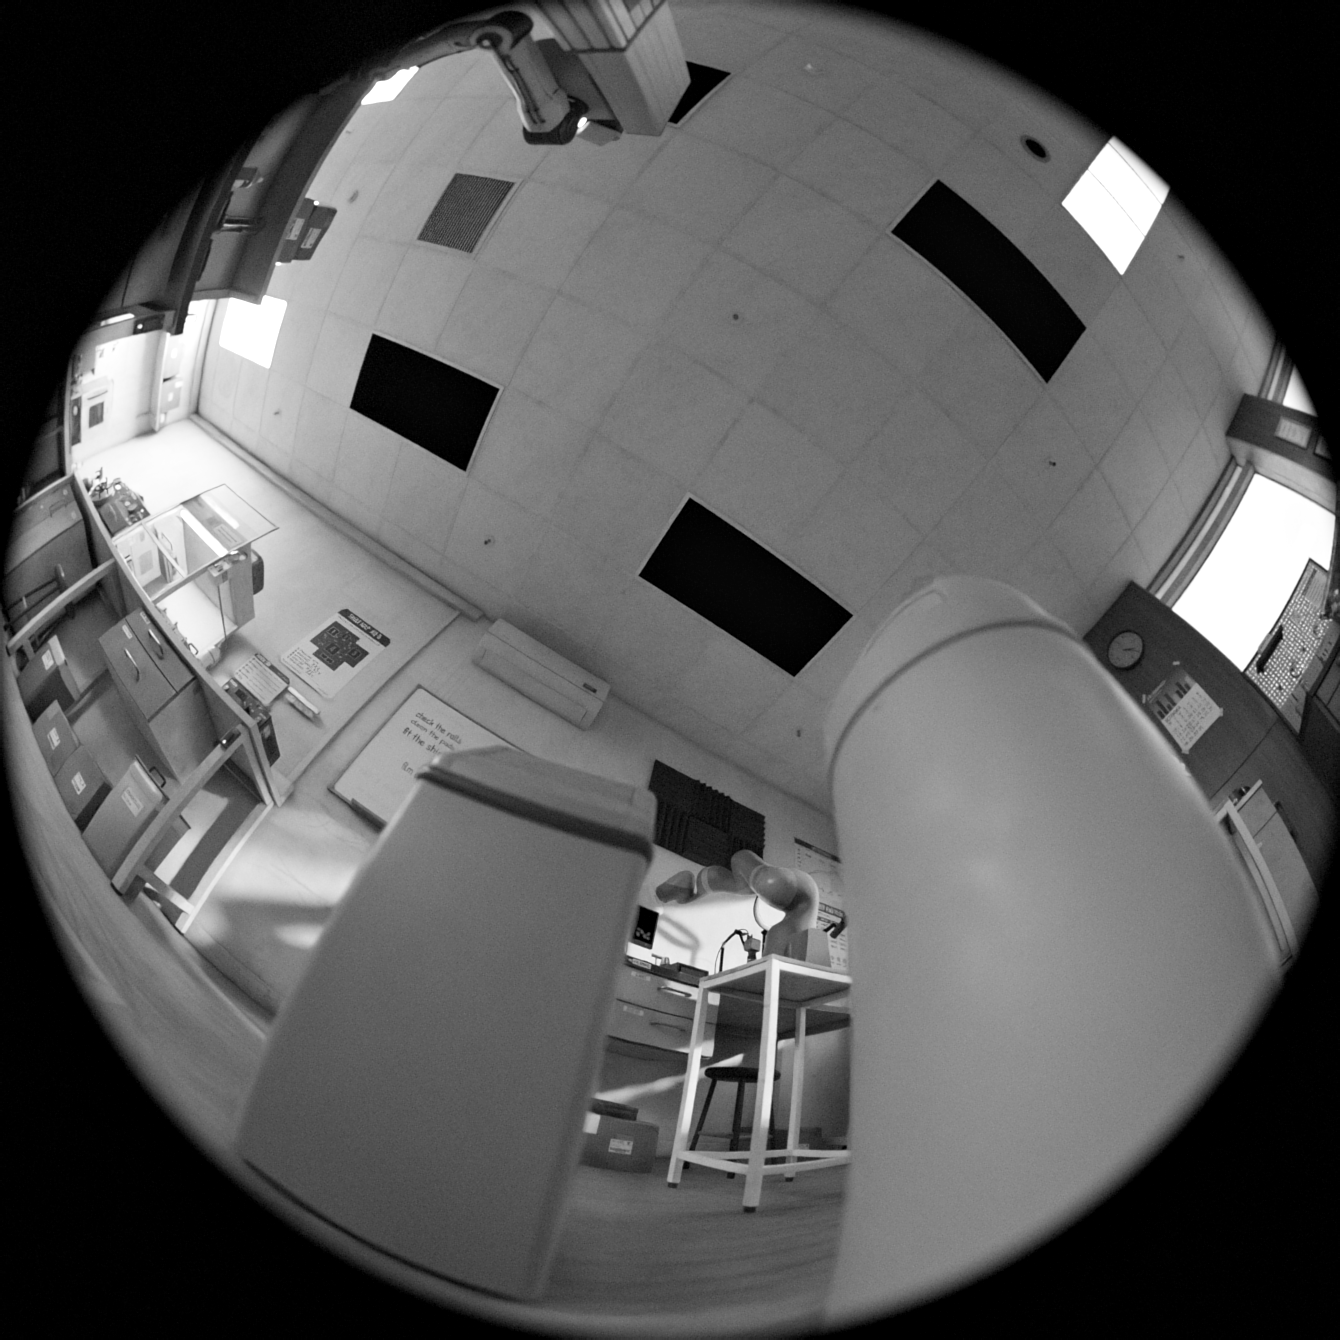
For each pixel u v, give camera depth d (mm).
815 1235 245
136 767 545
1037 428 1582
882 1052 223
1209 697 1074
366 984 287
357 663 1950
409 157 960
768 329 1643
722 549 2310
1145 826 169
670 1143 1069
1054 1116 77
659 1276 134
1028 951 176
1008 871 228
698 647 2681
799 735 2884
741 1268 156
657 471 2127
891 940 289
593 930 426
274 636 1677
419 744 1884
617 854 517
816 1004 1189
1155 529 1600
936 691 407
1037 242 945
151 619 771
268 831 1145
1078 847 197
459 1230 101
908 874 310
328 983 267
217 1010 351
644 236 1420
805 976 1001
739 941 2098
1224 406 849
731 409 1900
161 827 528
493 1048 285
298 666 1688
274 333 1616
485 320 1718
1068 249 880
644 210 1328
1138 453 1405
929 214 1074
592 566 2482
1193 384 933
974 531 1993
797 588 2365
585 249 1476
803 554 2261
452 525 2438
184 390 1597
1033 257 1017
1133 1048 72
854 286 1432
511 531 2421
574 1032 324
